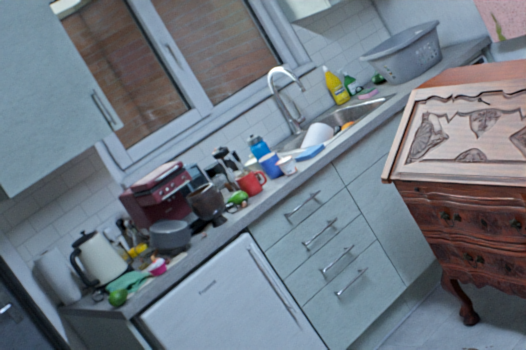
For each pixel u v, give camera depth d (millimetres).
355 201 3403
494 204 2618
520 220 2583
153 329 2635
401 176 2990
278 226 3105
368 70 4310
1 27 2571
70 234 3043
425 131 2965
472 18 4084
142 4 3386
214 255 2875
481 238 2829
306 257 3191
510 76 2685
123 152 3288
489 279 2997
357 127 3436
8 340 2903
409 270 3600
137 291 2672
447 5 4116
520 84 2597
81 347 3026
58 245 3001
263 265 2945
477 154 2671
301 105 3962
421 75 3867
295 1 3833
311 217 3226
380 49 4011
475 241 2876
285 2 3874
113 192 3198
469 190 2686
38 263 2832
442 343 3313
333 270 3286
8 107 2586
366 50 4311
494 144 2609
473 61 4085
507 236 2685
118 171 3288
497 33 3945
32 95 2656
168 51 3467
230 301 2871
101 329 2795
